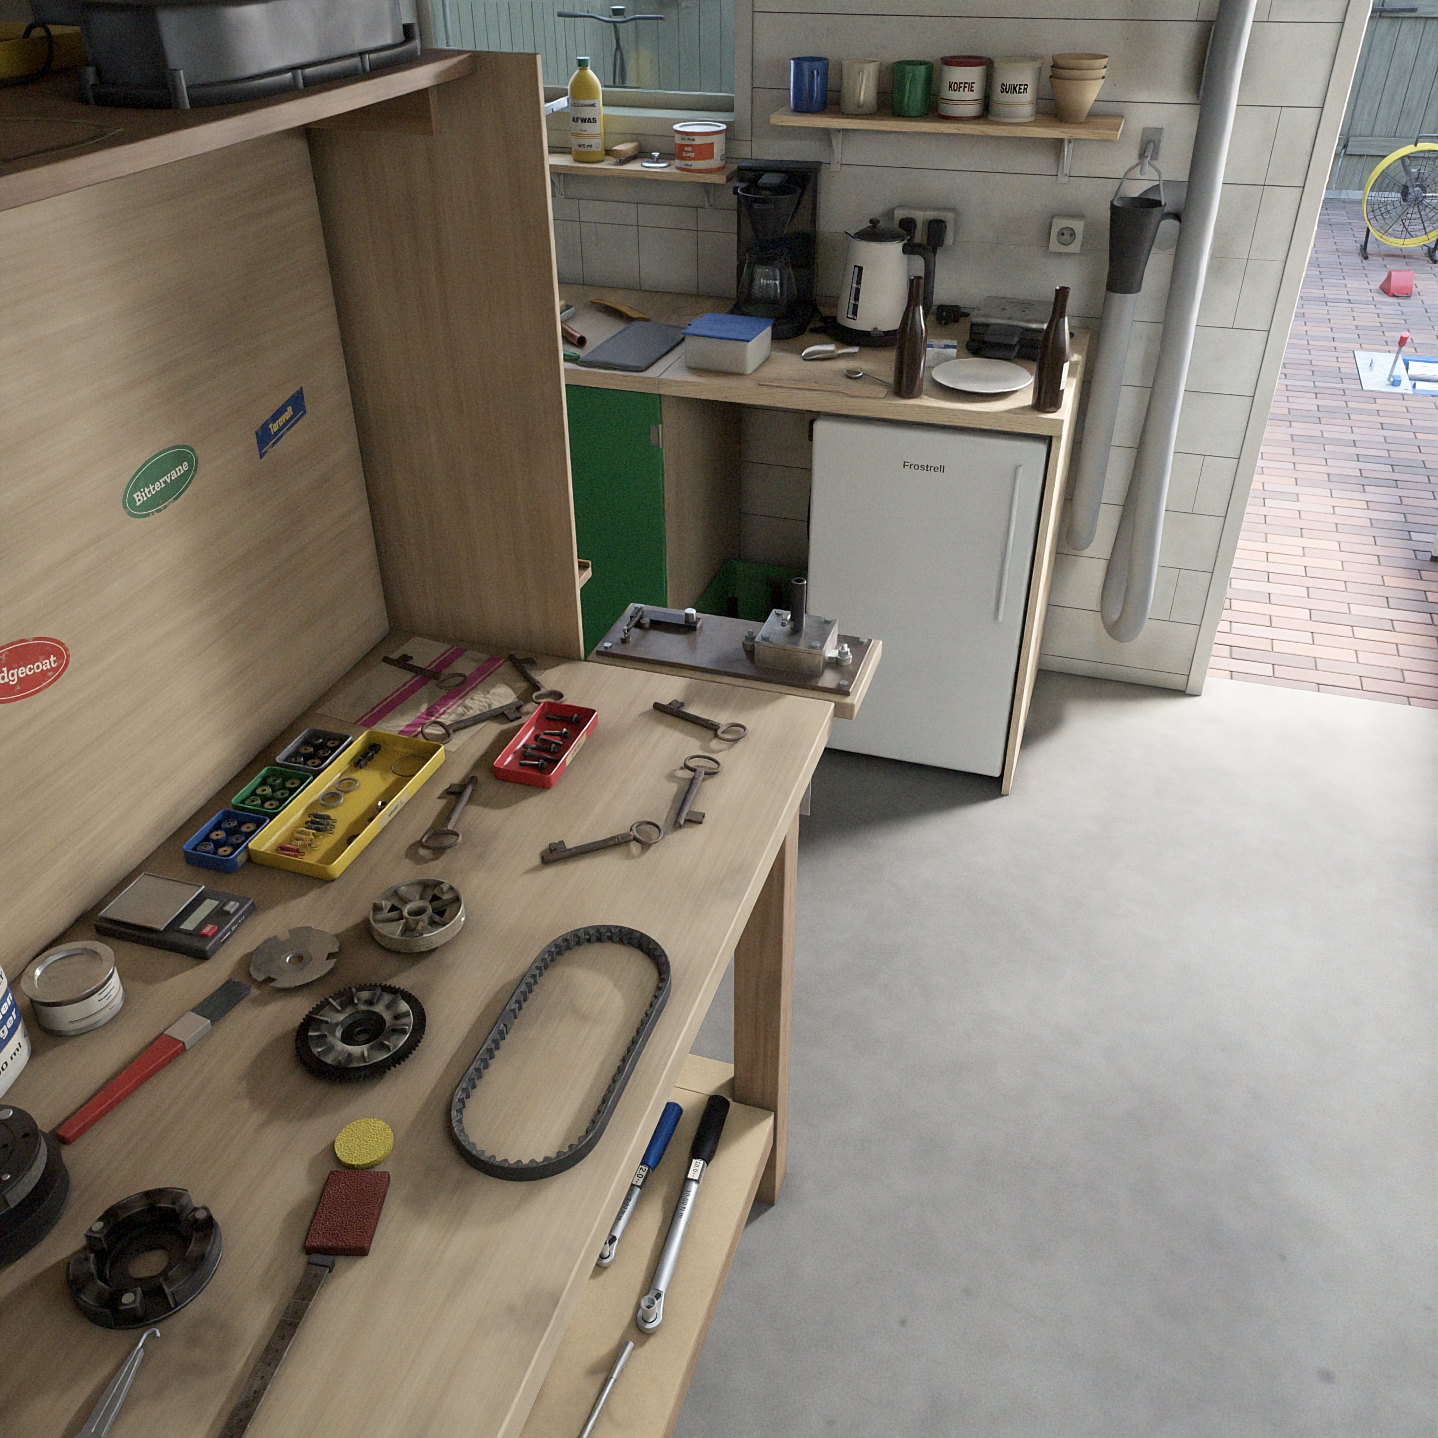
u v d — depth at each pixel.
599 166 2.998
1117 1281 1.993
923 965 2.552
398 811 1.482
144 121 1.025
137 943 1.303
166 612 1.380
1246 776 3.071
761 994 1.857
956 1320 1.940
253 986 1.255
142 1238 1.025
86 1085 1.157
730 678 1.719
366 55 1.245
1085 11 2.664
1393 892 2.731
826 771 3.092
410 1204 1.052
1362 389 5.264
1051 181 2.844
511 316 1.529
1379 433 4.859
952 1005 2.463
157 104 1.071
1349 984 2.510
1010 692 2.872
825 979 2.521
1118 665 3.394
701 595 3.271
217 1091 1.149
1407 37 7.512
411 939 1.272
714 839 1.438
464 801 1.485
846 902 2.705
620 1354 1.653
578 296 3.201
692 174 2.937
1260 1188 2.131
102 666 1.305
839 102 2.890
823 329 2.945
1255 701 3.341
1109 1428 1.811
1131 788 3.033
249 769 1.552
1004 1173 2.152
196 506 1.398
